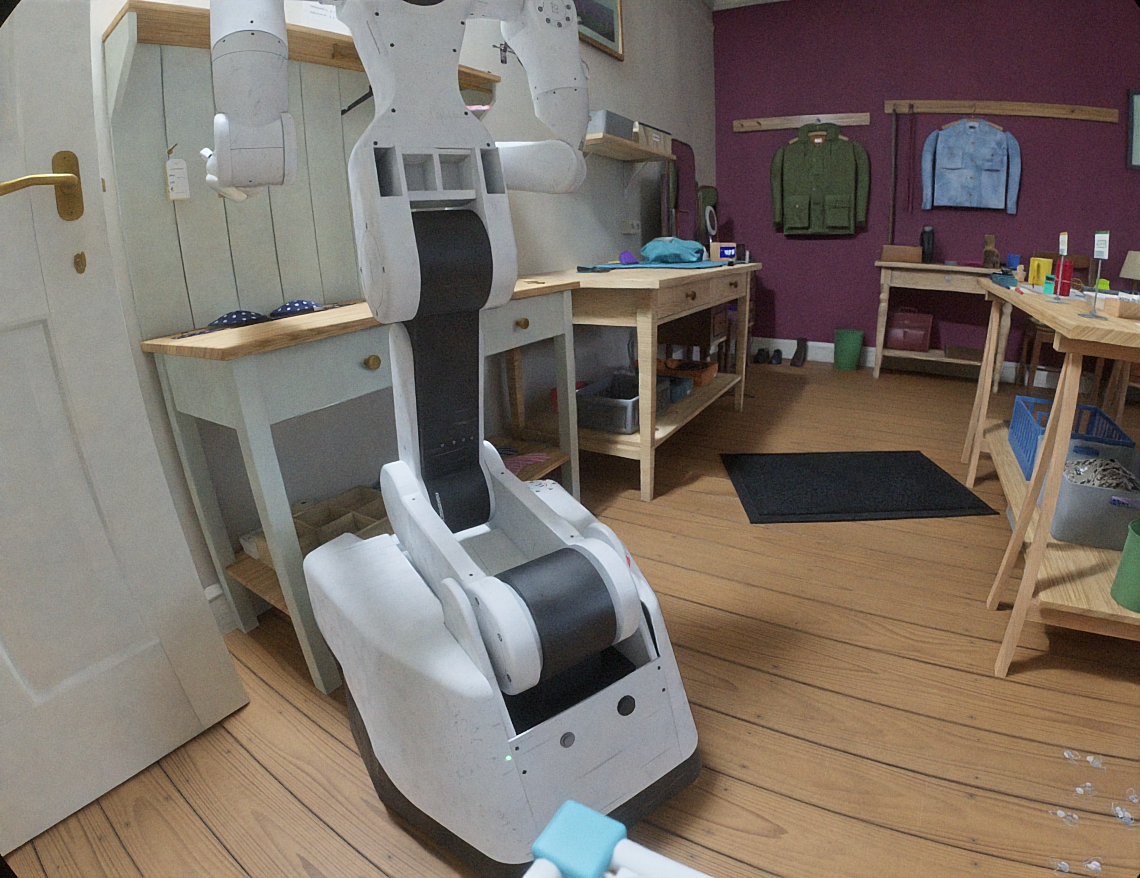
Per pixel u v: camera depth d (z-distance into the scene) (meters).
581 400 2.018
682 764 0.795
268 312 1.256
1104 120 2.391
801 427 2.552
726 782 0.861
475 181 0.744
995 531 1.546
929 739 0.883
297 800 0.830
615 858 0.228
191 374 0.955
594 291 1.757
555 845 0.232
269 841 0.746
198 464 1.119
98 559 0.770
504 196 0.755
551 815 0.662
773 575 1.442
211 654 0.958
